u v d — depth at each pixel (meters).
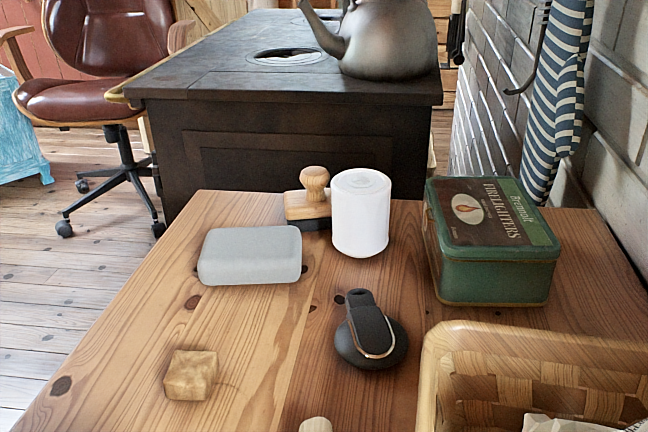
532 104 0.619
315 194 0.506
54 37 1.957
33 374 1.356
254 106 0.851
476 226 0.416
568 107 0.495
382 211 0.447
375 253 0.465
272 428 0.319
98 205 2.161
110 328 0.401
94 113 1.685
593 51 0.595
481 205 0.446
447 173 2.296
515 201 0.450
